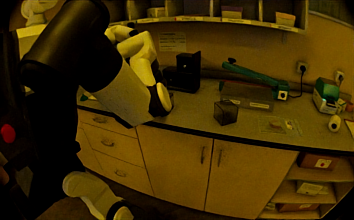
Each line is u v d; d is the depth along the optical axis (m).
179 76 1.025
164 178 1.052
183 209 1.257
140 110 0.354
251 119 0.779
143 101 0.350
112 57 0.252
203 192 0.998
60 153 0.376
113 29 0.743
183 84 1.088
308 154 0.738
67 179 0.380
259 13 0.689
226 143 0.742
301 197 0.854
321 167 0.733
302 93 0.994
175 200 1.175
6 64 0.165
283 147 0.627
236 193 0.905
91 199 0.473
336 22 0.691
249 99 0.830
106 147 1.115
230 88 0.930
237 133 0.701
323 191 0.834
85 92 1.114
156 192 1.203
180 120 0.798
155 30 1.196
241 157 0.754
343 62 0.792
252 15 0.918
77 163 0.466
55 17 0.170
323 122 0.708
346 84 0.846
